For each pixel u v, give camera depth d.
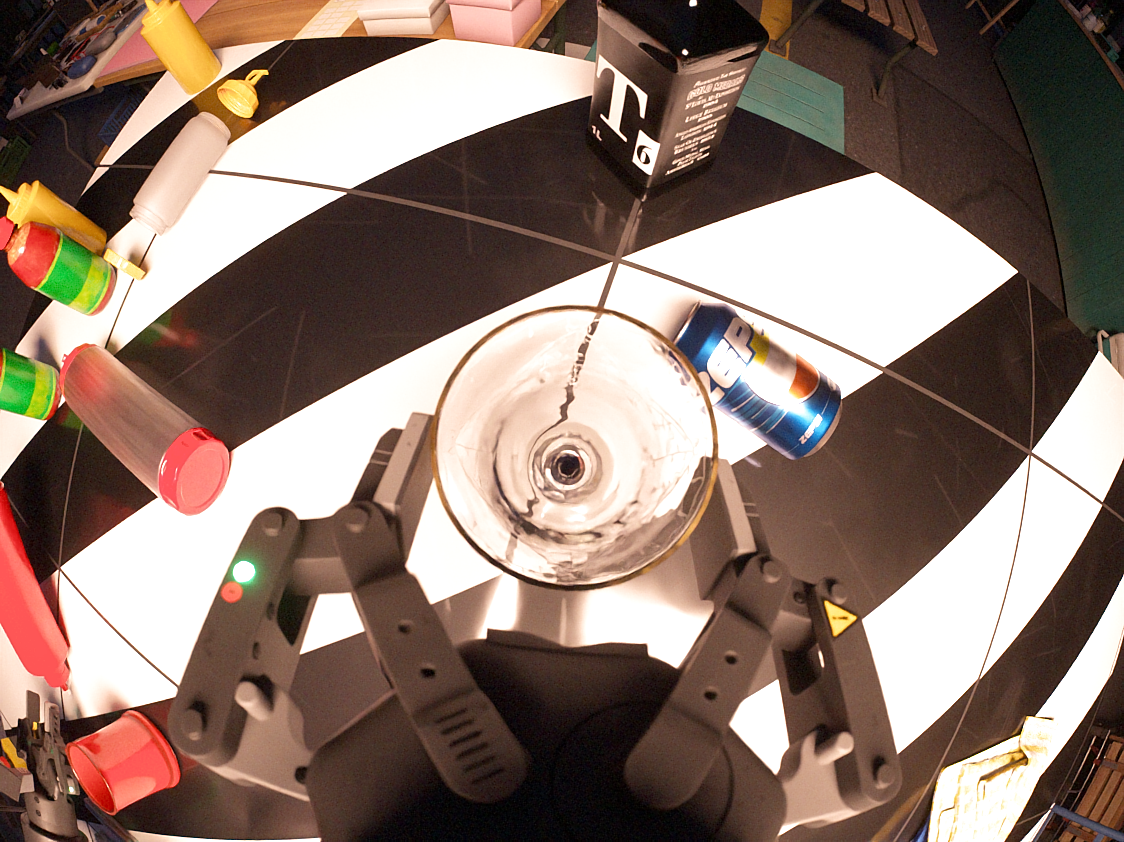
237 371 0.342
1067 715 0.280
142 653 0.294
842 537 0.328
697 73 0.229
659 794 0.054
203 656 0.061
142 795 0.208
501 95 0.391
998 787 0.237
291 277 0.357
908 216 0.381
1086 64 0.717
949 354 0.357
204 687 0.057
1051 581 0.317
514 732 0.067
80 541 0.309
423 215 0.366
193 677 0.057
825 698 0.082
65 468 0.321
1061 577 0.318
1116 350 0.920
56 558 0.303
